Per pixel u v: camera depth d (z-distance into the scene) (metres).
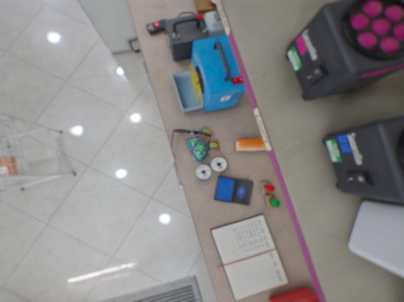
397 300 0.302
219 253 0.792
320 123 0.326
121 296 1.583
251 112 0.865
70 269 1.589
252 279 0.778
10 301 1.543
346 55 0.230
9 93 1.714
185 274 1.627
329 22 0.235
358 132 0.249
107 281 1.593
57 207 1.634
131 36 1.644
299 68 0.305
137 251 1.628
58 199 1.641
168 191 1.692
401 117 0.226
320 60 0.264
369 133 0.235
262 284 0.778
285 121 0.323
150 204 1.673
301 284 0.798
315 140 0.322
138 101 1.763
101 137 1.713
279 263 0.790
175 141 0.834
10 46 1.759
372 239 0.271
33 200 1.631
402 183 0.216
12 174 1.134
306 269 0.805
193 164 0.828
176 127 0.841
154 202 1.677
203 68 0.643
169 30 0.750
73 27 1.807
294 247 0.812
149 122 1.748
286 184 0.313
